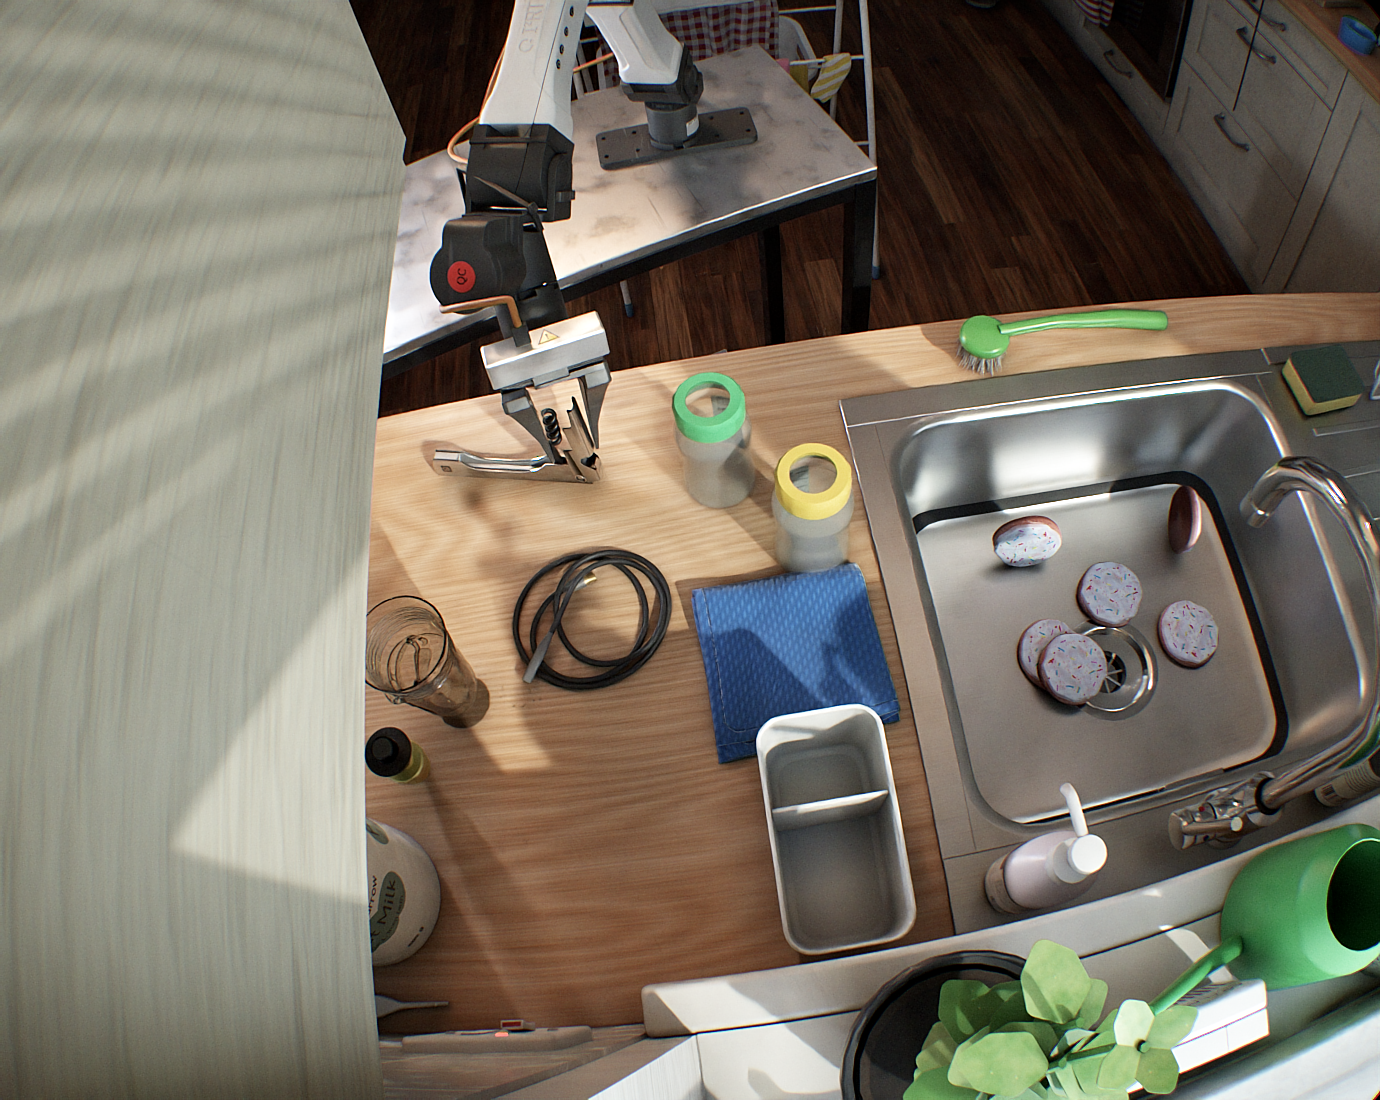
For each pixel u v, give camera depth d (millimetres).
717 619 759
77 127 122
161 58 149
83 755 116
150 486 149
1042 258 2060
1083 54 2468
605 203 1022
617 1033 519
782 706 722
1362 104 1172
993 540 901
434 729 760
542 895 686
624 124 1091
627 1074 291
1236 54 1565
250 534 186
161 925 125
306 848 185
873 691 716
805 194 1000
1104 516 944
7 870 91
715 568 795
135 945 116
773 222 1024
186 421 164
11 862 92
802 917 651
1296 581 771
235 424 185
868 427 836
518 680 771
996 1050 285
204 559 165
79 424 127
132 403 144
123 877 119
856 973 487
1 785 95
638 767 724
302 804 188
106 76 129
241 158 193
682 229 986
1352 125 1231
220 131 181
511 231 652
